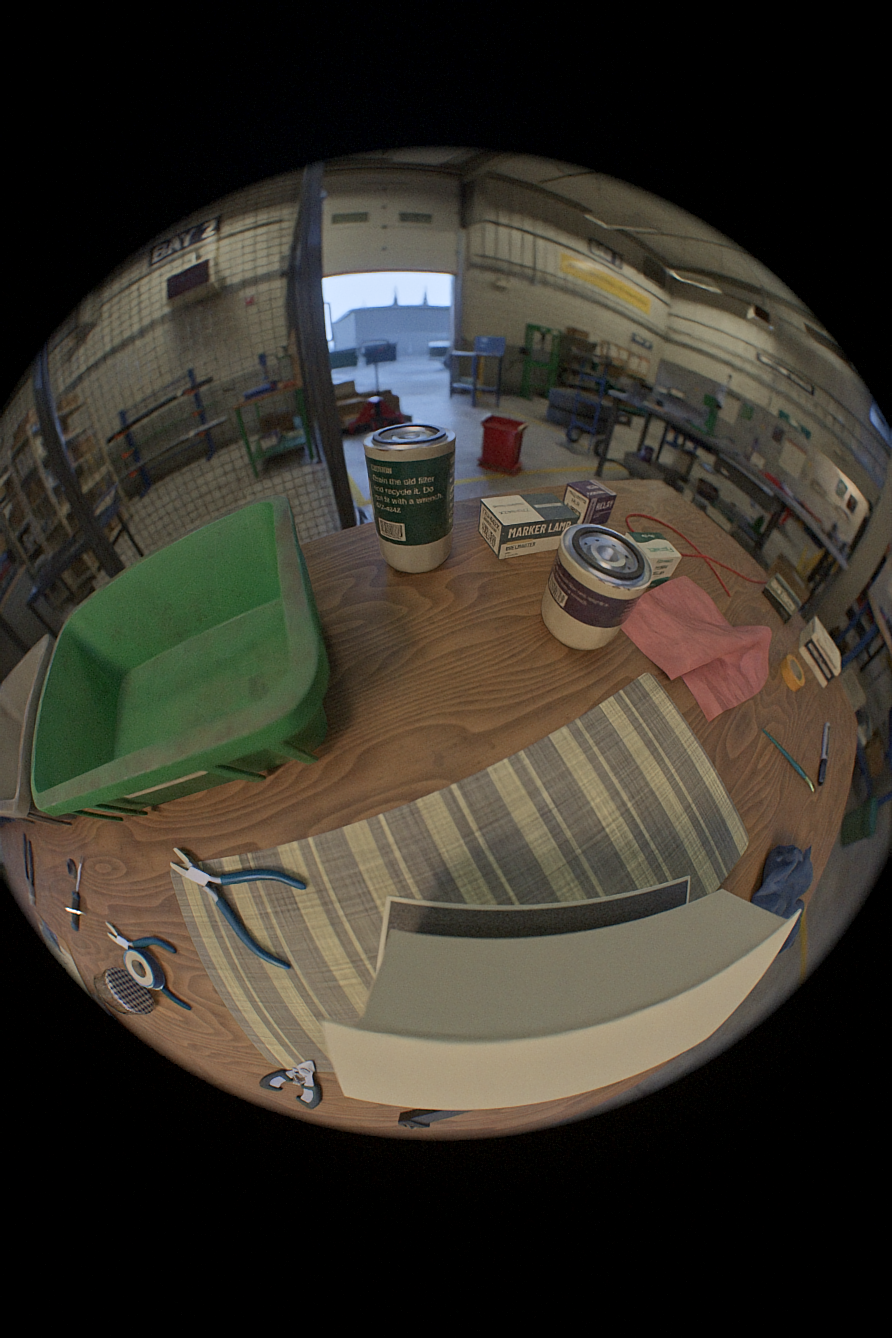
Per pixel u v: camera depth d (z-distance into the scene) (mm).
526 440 2984
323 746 255
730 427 1324
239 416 1942
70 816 134
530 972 87
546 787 232
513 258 2312
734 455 1116
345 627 333
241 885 170
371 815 222
